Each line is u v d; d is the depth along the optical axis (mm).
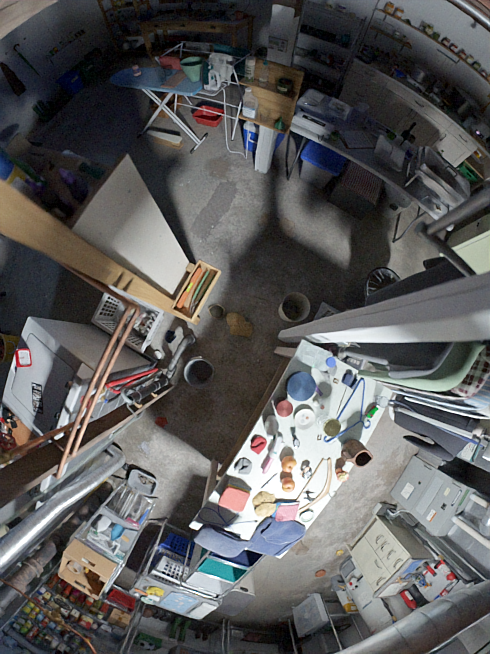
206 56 2325
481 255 1654
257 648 1435
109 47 2397
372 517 1948
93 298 2181
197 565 1199
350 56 1770
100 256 497
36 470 469
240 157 2322
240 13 1495
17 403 1188
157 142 2335
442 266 646
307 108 1563
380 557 1395
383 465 2023
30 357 1204
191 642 1366
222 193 2277
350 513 1972
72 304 2176
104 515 1466
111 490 1985
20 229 263
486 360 519
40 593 969
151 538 1944
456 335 346
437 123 1675
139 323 2059
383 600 994
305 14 1399
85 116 2440
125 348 2033
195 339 2118
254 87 1189
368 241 2235
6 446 393
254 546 1123
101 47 2268
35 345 1221
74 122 2433
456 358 559
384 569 1239
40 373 1205
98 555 1025
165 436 2065
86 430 813
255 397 2101
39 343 1223
